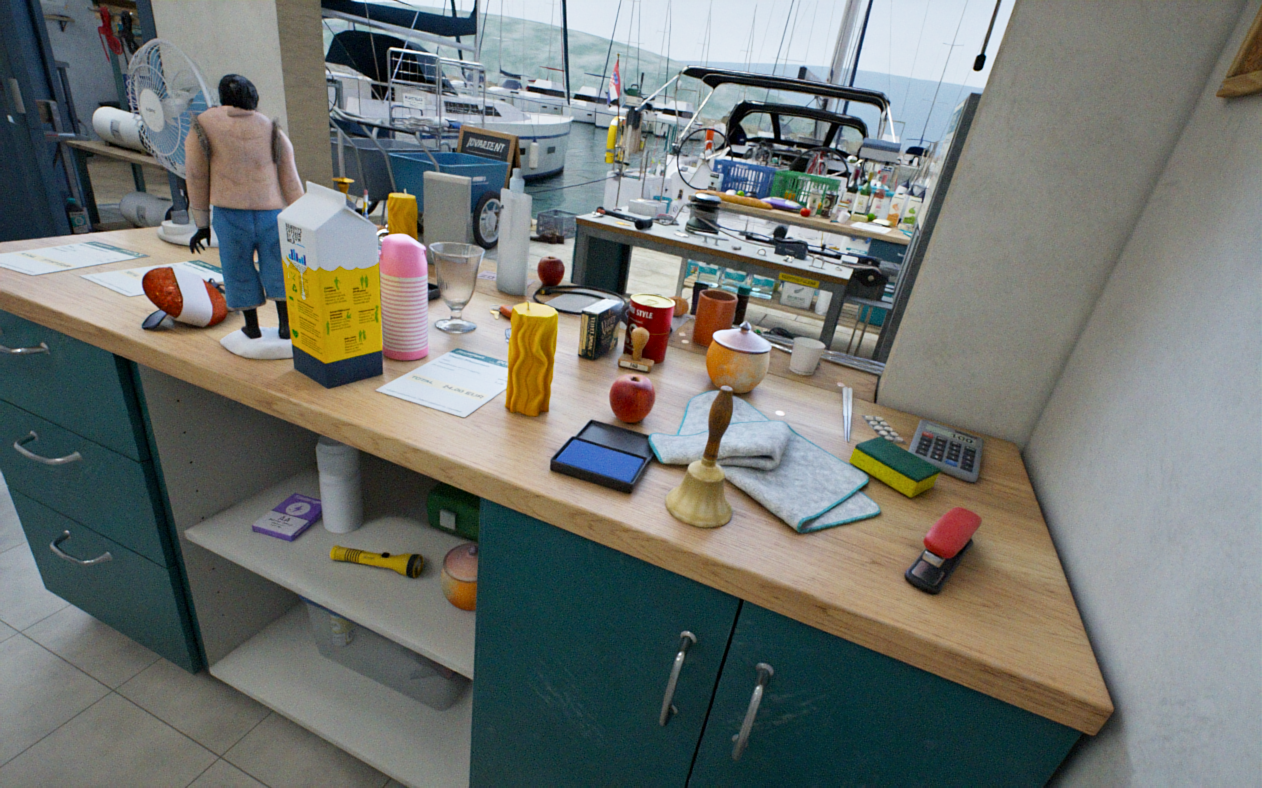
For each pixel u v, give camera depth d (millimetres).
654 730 819
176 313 946
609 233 2671
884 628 612
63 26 6138
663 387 1047
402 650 1408
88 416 1079
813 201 3912
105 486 1150
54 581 1410
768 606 656
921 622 618
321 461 1146
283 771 1262
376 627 1037
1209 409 581
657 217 2913
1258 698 425
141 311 1011
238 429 1208
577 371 1054
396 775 1175
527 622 836
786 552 688
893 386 1104
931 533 661
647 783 866
